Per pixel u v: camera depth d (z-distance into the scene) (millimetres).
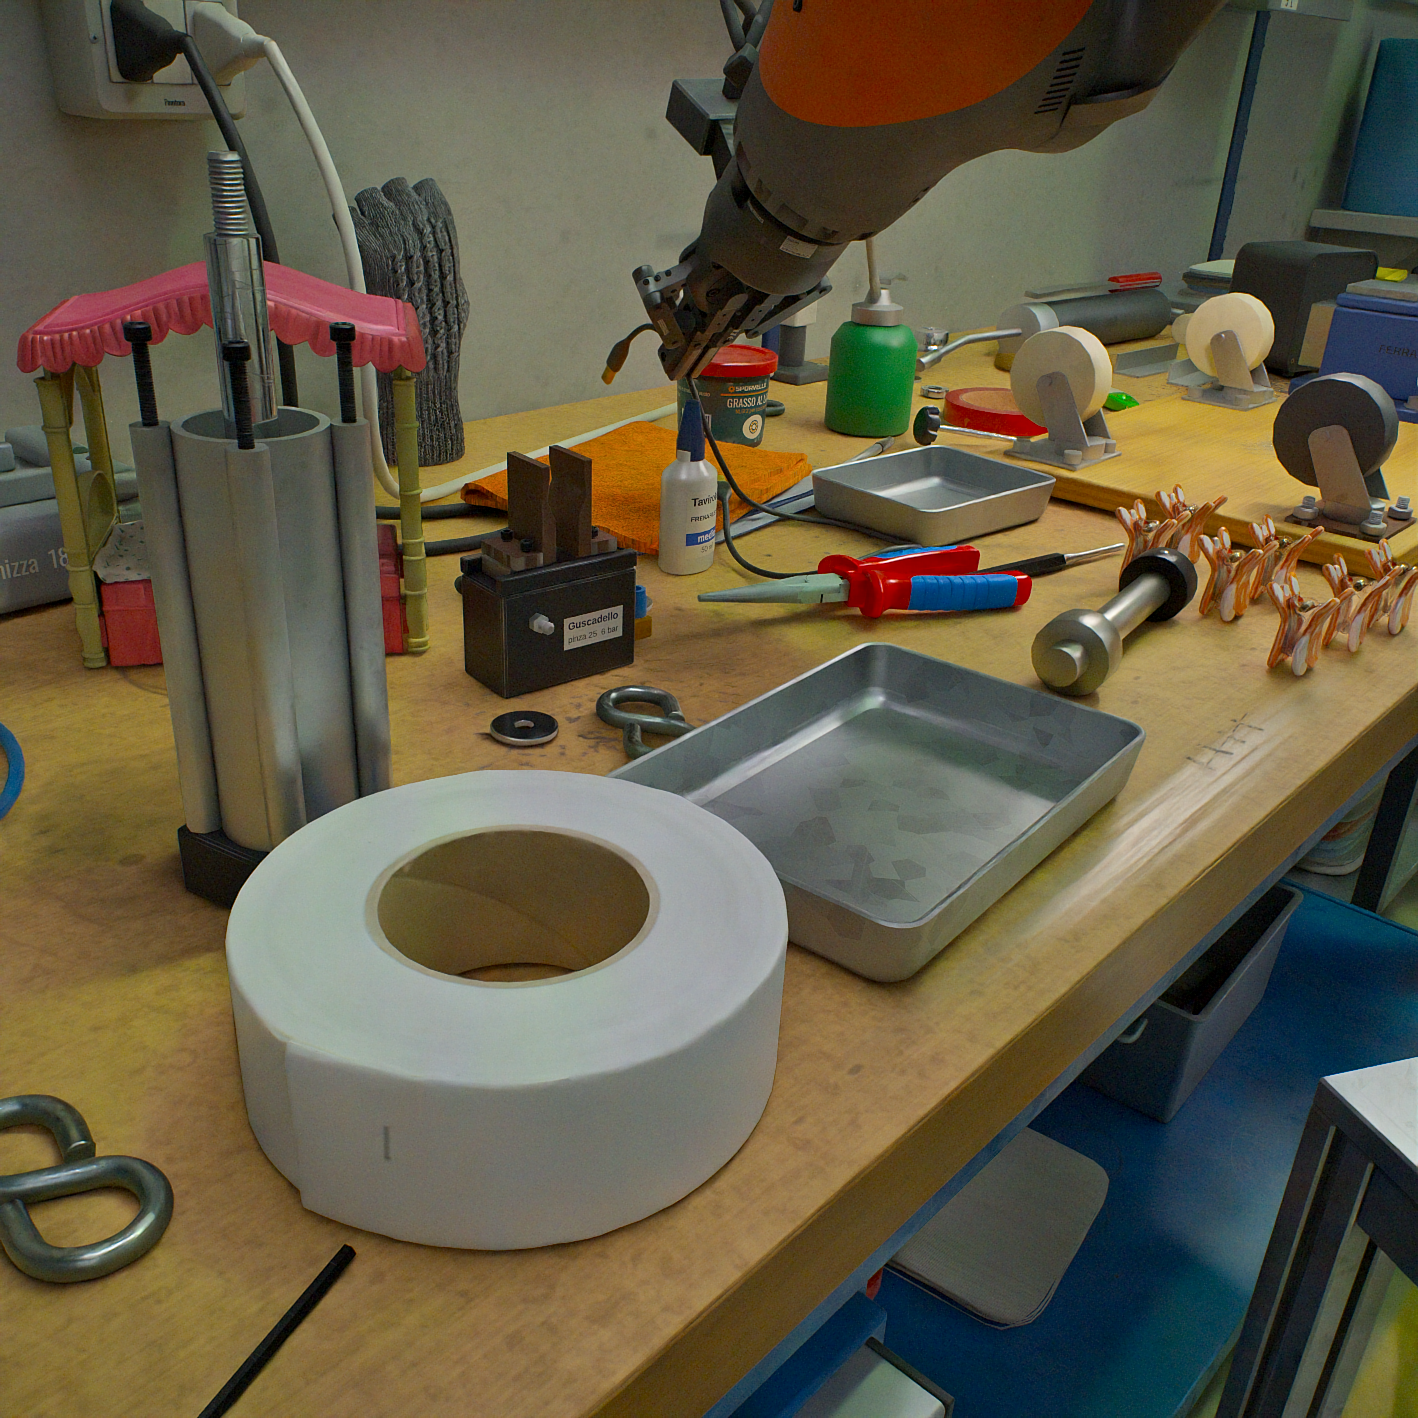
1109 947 465
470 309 1064
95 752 560
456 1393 299
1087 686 646
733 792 547
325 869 388
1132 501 915
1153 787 573
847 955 438
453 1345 310
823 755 580
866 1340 464
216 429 423
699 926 372
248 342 372
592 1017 334
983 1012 429
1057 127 587
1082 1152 1318
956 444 1098
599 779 445
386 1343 310
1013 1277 1159
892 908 475
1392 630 743
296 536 407
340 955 351
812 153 603
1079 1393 1075
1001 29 522
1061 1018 445
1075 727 577
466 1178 321
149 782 539
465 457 997
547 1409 296
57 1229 335
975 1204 1232
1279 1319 674
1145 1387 1083
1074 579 810
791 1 564
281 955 349
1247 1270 1195
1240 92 1943
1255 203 2100
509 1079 312
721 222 689
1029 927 474
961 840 520
